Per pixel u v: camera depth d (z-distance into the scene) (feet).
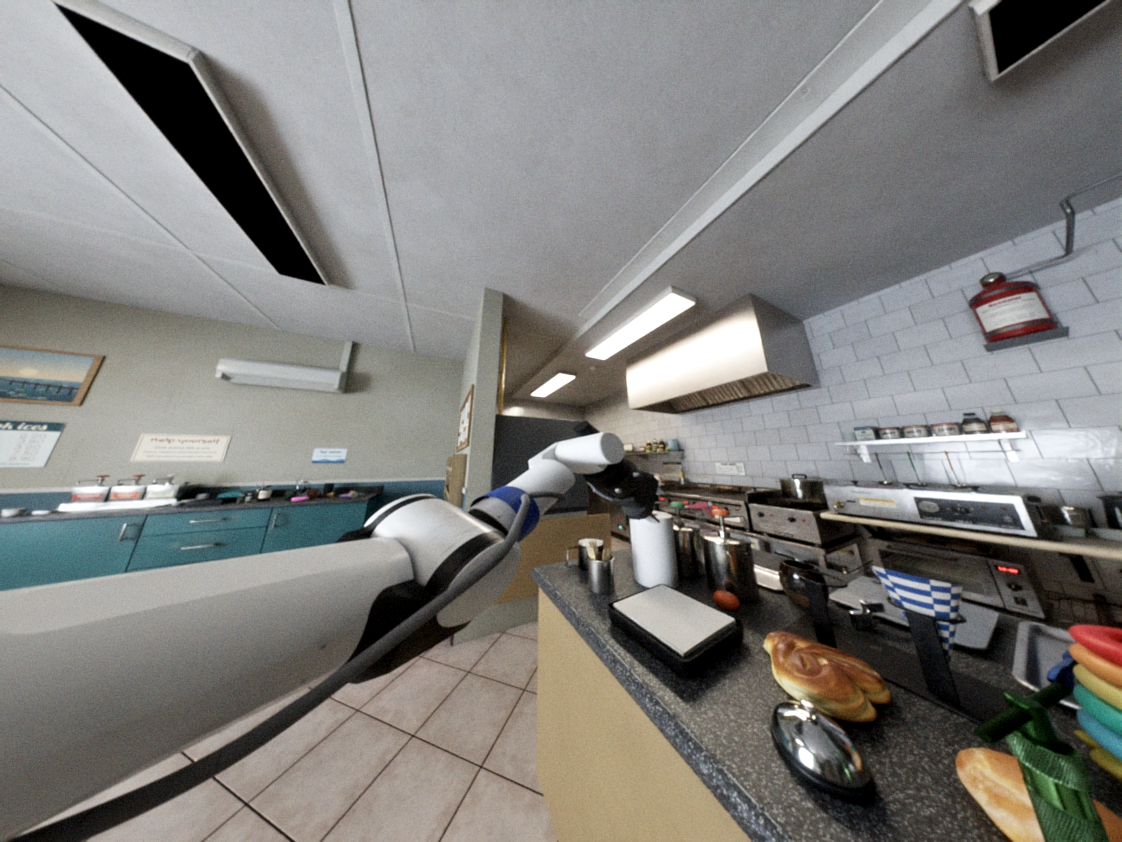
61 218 4.643
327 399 8.744
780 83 3.031
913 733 1.017
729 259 5.257
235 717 0.340
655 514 2.547
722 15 2.568
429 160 3.785
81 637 0.269
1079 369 4.186
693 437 10.404
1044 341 4.456
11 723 0.224
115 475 6.451
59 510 5.308
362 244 5.230
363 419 9.081
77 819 0.263
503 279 6.246
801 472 7.220
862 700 1.078
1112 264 4.054
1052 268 4.461
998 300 4.503
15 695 0.230
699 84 3.036
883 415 5.991
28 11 2.526
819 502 6.151
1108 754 0.855
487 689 3.672
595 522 6.121
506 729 3.120
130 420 6.751
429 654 4.351
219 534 5.917
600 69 2.917
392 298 6.945
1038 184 3.857
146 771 2.710
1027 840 0.683
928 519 4.099
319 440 8.404
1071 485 4.147
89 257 5.524
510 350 10.189
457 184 4.113
